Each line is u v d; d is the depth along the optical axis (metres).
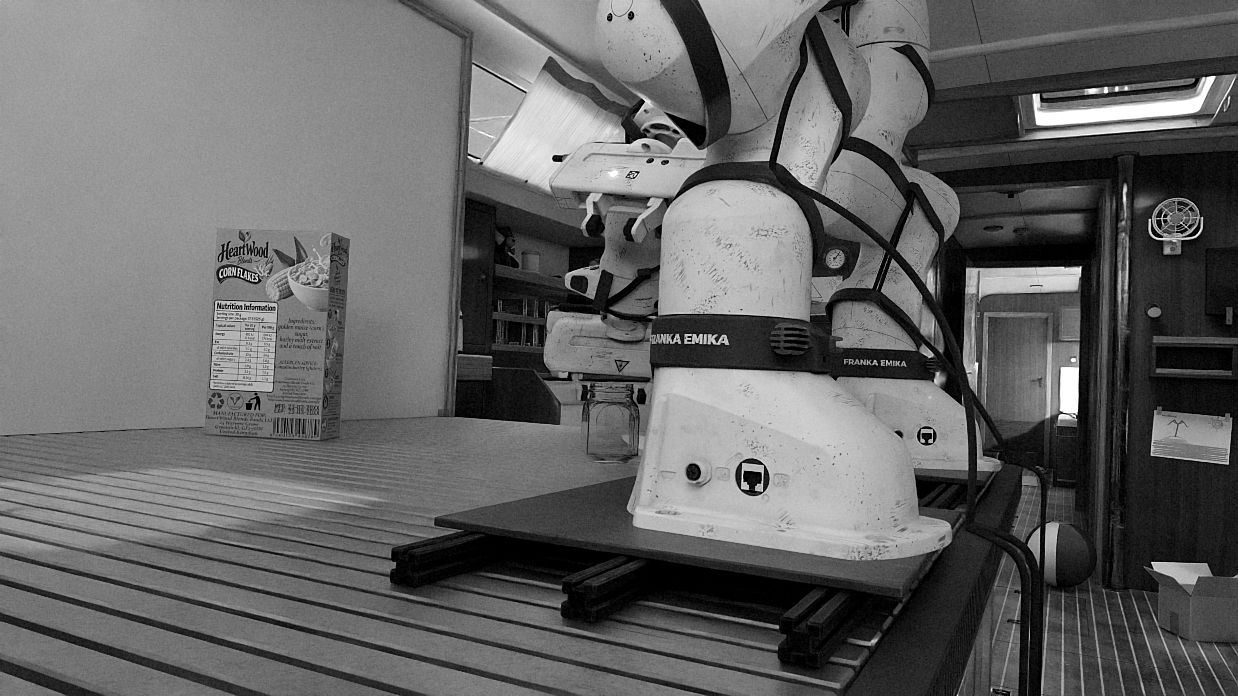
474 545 0.519
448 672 0.347
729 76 0.551
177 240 1.380
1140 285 3.962
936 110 3.350
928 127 3.577
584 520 0.561
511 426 1.756
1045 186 4.157
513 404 2.617
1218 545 3.775
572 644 0.389
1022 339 9.895
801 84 0.594
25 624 0.394
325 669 0.352
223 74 1.448
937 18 2.570
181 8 1.376
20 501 0.686
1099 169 4.063
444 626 0.408
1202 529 3.805
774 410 0.532
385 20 1.789
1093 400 4.812
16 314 1.169
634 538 0.508
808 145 0.603
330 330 1.300
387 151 1.804
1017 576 4.077
